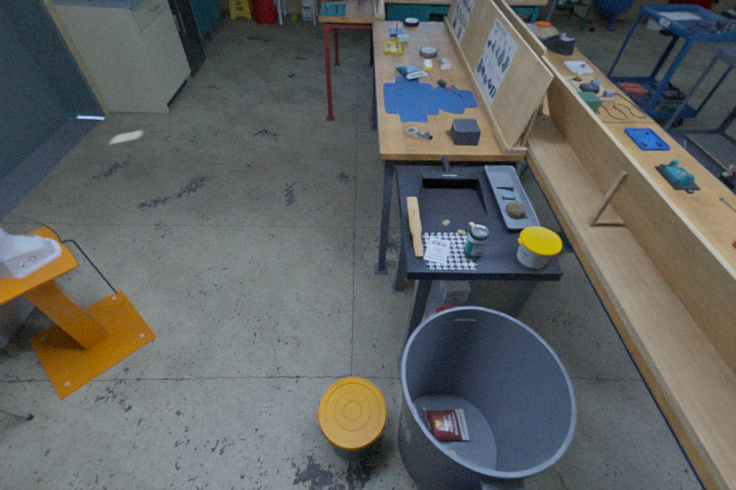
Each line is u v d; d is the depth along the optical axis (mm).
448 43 2643
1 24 2869
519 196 1544
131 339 1979
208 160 3128
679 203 1480
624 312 1091
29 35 3031
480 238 1214
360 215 2711
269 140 3367
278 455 1633
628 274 1185
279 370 1893
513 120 1672
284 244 2492
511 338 1385
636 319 1071
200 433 1686
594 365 1961
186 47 3955
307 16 5635
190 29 4050
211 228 2578
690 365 980
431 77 2247
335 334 2040
